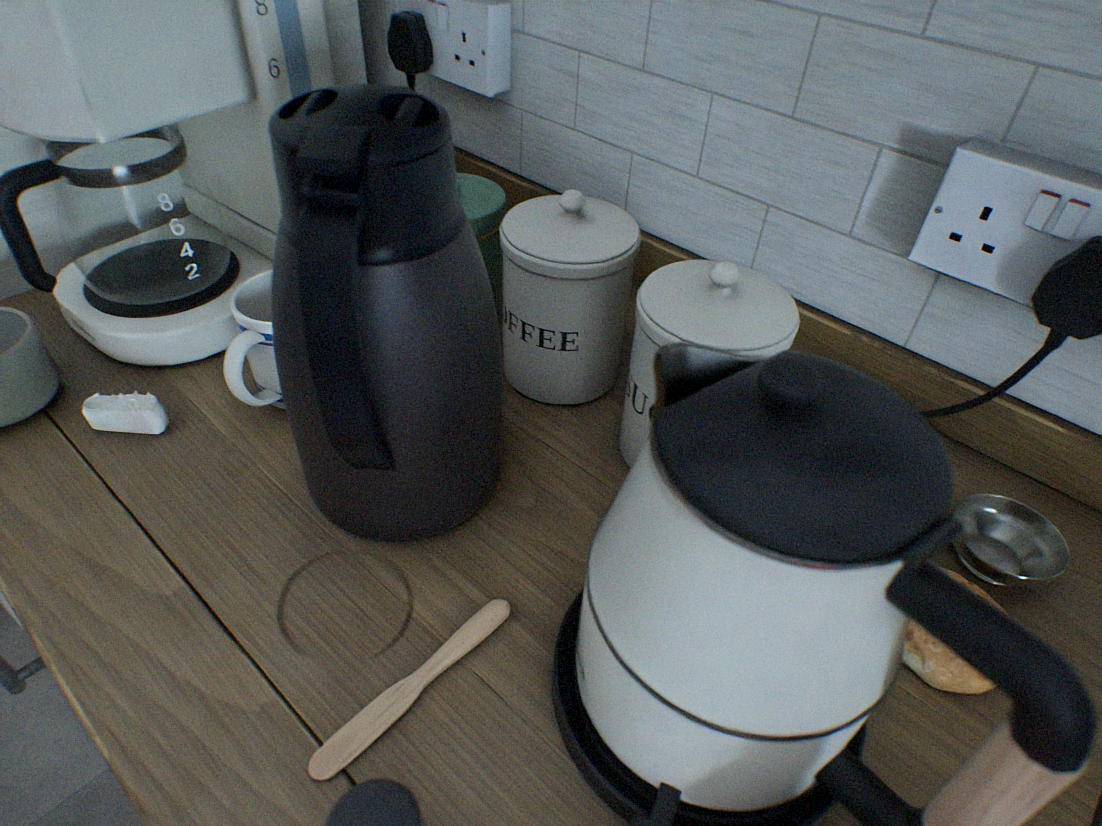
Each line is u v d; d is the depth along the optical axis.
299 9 0.572
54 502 0.532
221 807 0.385
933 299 0.583
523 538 0.525
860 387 0.313
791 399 0.280
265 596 0.481
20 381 0.564
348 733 0.413
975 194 0.495
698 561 0.281
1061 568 0.487
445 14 0.750
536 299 0.562
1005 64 0.477
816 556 0.253
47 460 0.562
